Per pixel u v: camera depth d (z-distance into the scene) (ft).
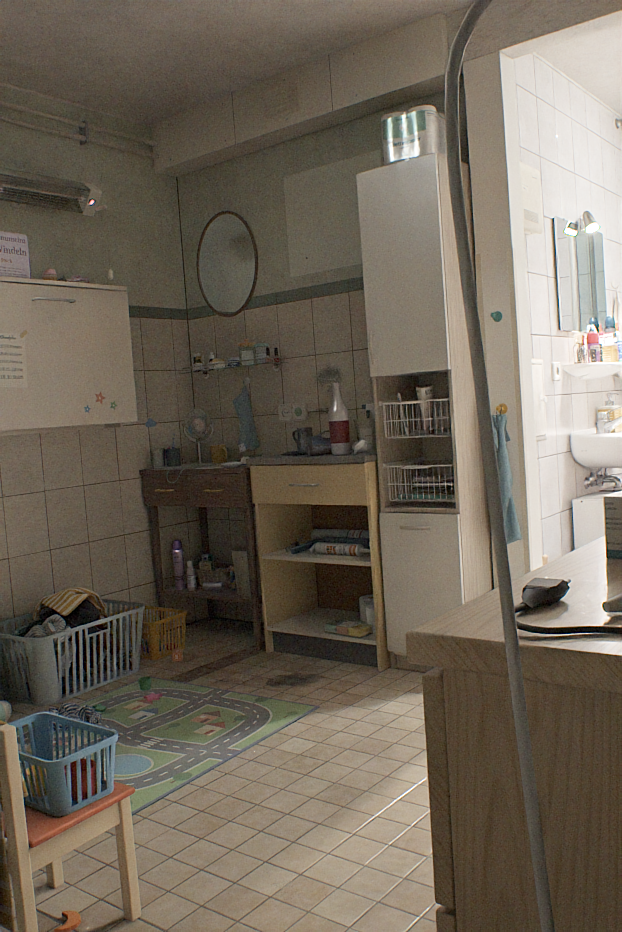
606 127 13.872
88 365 11.602
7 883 5.001
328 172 11.960
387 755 8.108
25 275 10.952
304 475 11.115
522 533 10.261
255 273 12.908
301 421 12.687
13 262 10.785
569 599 2.235
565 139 12.383
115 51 10.603
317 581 12.753
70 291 11.383
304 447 12.142
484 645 1.916
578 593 2.294
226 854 6.462
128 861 5.622
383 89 10.728
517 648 1.453
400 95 10.816
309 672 10.871
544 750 1.890
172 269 13.707
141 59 10.906
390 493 10.583
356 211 11.734
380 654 10.707
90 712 9.328
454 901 2.087
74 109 12.215
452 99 1.401
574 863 1.869
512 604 1.449
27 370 10.840
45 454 11.761
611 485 13.674
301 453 11.522
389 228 10.136
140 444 13.121
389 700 9.638
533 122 11.453
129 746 8.740
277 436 13.001
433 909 5.553
